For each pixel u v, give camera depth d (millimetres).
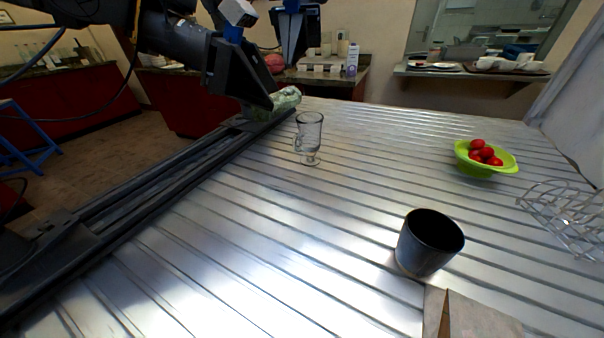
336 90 1981
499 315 269
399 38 1556
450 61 1645
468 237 375
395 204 447
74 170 2207
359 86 1576
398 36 1551
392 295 303
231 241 392
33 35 2670
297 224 417
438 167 545
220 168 590
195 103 2133
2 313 270
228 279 334
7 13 2446
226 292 318
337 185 520
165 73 2027
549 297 289
